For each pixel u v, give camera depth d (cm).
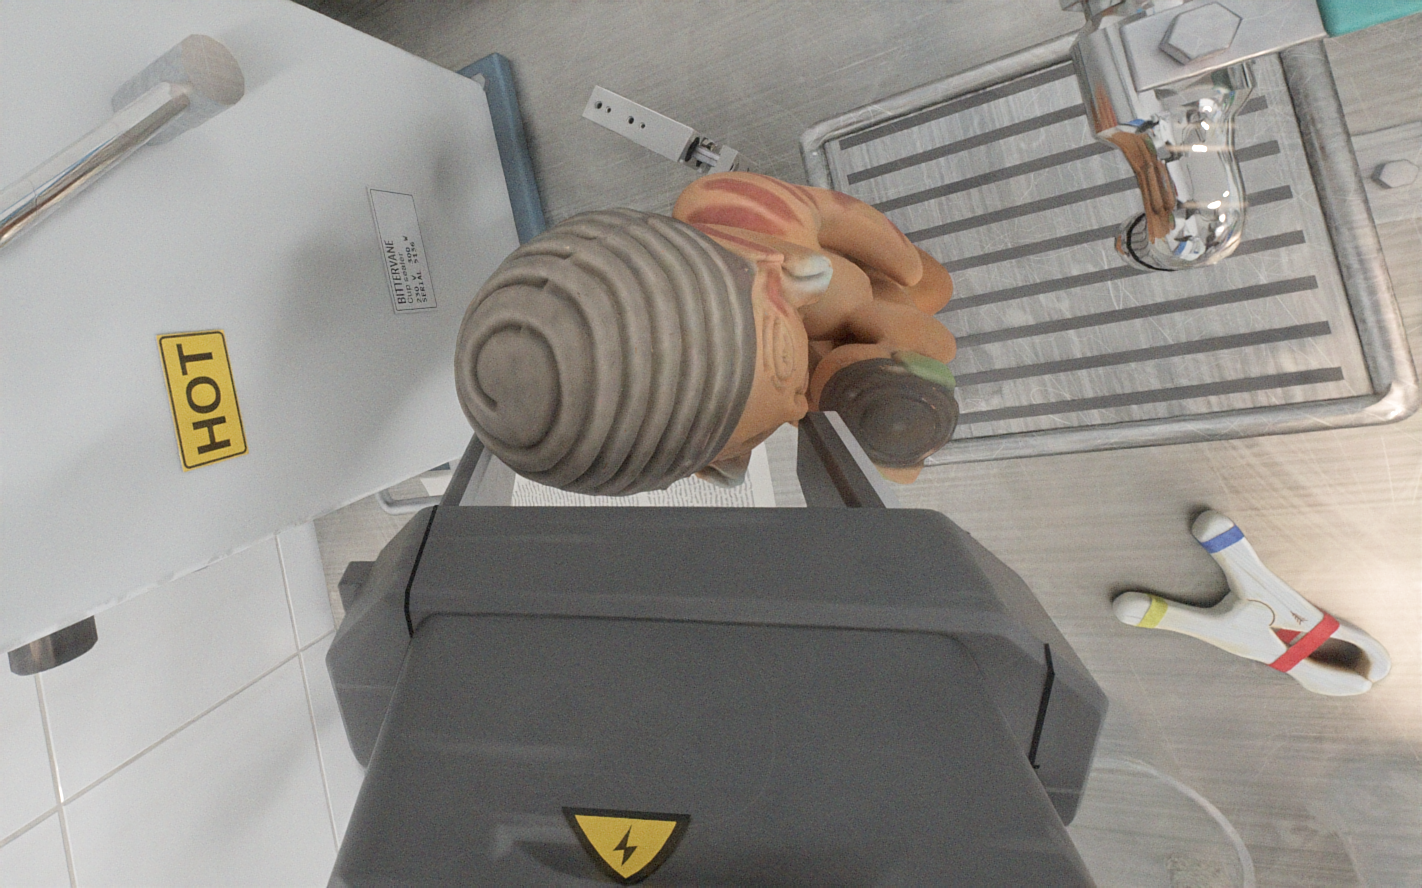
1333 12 14.2
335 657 12.0
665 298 14.7
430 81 44.7
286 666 63.5
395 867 7.8
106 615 51.8
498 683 9.8
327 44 36.8
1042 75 34.6
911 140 37.5
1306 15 14.5
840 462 15.2
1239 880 35.1
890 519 11.5
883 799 7.9
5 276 21.5
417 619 11.2
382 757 9.1
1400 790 32.0
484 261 45.6
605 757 8.6
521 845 7.7
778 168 43.1
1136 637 36.3
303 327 31.0
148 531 23.4
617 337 14.2
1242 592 33.1
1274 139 30.9
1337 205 29.8
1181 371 32.9
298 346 30.5
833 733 8.6
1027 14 36.6
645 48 46.8
